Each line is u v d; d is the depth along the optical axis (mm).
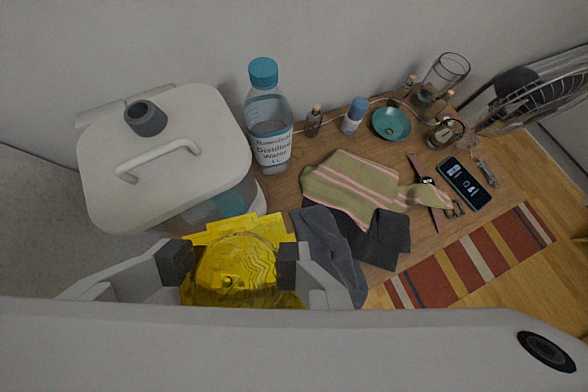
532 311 1144
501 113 653
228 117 213
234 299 78
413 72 564
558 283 1200
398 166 491
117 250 395
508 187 480
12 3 169
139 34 232
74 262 300
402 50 456
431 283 1185
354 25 344
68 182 344
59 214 307
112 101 291
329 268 389
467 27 470
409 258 419
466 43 533
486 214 455
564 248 1276
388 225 427
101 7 197
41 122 272
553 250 1270
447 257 1238
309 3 280
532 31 619
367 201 441
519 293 1177
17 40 191
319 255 409
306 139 509
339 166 462
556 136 1561
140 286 77
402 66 516
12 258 228
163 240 93
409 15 370
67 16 192
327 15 308
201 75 316
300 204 453
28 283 234
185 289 104
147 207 178
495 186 469
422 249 425
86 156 194
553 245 1282
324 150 500
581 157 1472
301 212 442
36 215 273
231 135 205
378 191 457
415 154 504
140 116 204
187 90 224
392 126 526
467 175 478
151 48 251
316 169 449
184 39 258
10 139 273
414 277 1195
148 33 235
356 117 449
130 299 75
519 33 598
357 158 469
